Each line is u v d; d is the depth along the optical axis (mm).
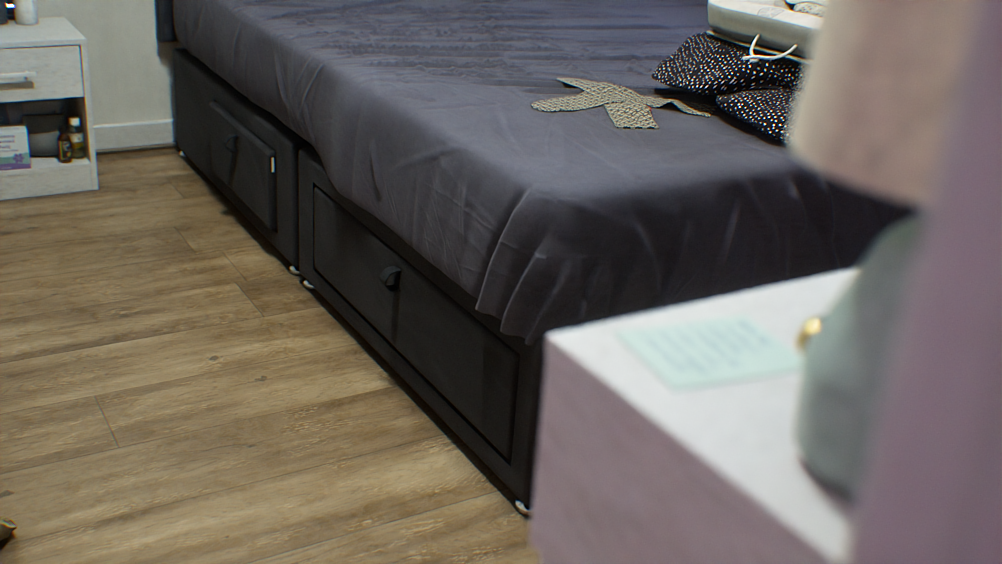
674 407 622
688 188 1663
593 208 1578
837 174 473
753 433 601
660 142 1816
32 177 2891
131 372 2099
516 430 1730
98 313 2316
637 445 628
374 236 2104
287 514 1726
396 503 1772
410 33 2491
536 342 1636
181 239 2711
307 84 2274
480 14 2765
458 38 2498
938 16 429
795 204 1776
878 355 515
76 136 2941
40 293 2385
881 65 449
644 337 699
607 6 3001
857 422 523
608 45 2526
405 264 1997
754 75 1951
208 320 2320
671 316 732
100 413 1959
